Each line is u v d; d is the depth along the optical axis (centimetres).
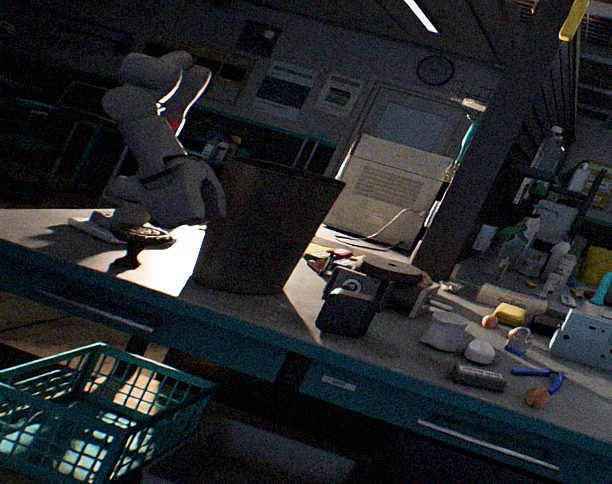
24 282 98.4
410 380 86.1
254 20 496.2
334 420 169.5
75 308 97.1
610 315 178.2
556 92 205.9
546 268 213.3
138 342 163.2
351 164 191.6
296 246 105.2
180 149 85.1
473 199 163.5
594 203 450.1
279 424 161.6
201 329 94.5
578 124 462.3
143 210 116.5
